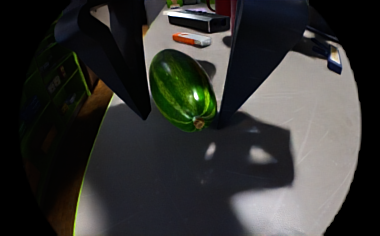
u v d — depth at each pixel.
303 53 0.200
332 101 0.118
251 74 0.062
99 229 0.063
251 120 0.108
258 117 0.109
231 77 0.066
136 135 0.105
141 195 0.077
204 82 0.083
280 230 0.058
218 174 0.082
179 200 0.074
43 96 1.186
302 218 0.059
